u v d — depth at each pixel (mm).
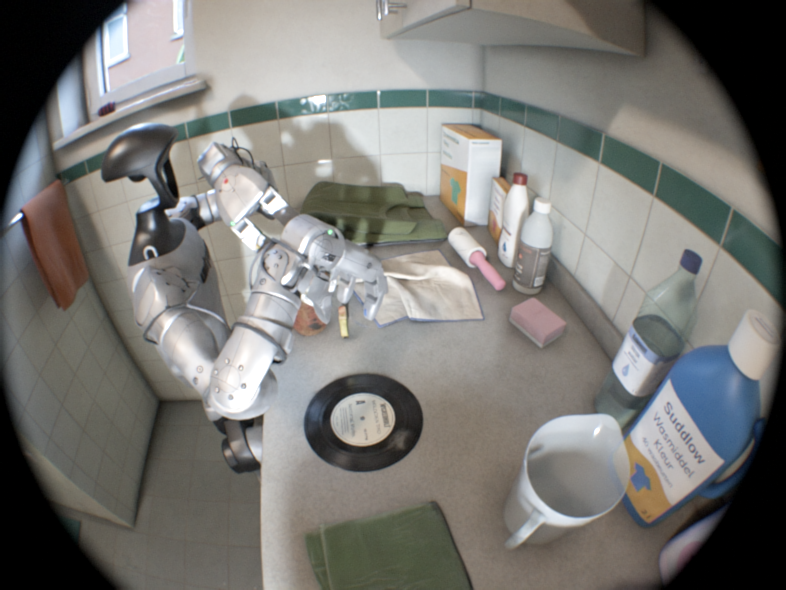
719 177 282
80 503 866
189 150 922
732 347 212
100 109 735
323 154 1027
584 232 630
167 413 1501
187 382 590
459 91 961
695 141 307
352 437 476
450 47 874
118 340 1263
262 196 468
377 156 1060
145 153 375
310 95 914
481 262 763
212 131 906
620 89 426
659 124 369
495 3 296
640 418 346
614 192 515
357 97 935
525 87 729
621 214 509
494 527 359
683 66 271
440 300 716
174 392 1535
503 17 330
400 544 340
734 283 282
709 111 260
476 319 668
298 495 403
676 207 375
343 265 458
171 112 837
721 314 310
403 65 898
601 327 587
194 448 1360
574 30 316
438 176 1130
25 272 664
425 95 959
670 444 276
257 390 344
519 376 554
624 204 496
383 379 561
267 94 885
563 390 522
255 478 1275
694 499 306
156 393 1523
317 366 586
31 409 613
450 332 644
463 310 690
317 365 588
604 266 582
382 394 537
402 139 1038
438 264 773
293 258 391
